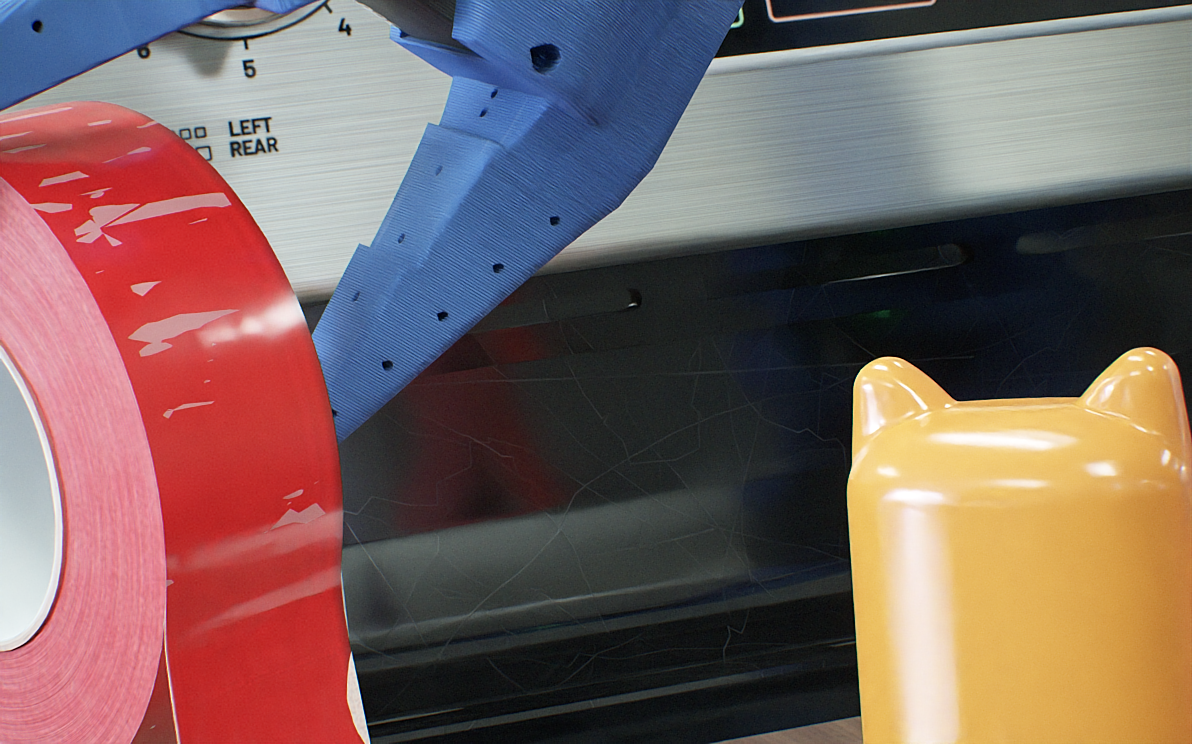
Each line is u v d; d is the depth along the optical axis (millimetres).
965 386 725
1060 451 302
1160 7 693
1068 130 685
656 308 699
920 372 316
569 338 693
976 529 304
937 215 676
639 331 698
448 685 679
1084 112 686
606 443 701
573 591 697
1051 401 310
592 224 438
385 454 686
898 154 673
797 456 714
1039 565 302
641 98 431
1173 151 691
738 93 665
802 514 713
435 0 415
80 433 404
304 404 410
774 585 709
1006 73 683
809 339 714
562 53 417
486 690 678
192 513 398
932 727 309
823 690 662
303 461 409
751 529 710
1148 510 300
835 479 716
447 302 432
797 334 713
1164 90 692
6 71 400
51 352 404
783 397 712
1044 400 311
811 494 714
